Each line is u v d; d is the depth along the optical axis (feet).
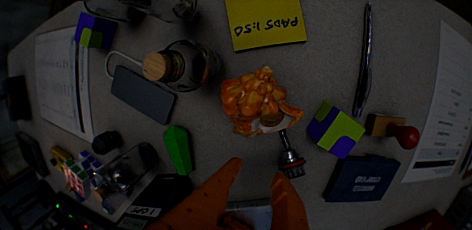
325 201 0.613
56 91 0.701
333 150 0.464
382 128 0.495
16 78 0.654
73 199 1.034
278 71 0.549
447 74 0.427
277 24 0.488
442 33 0.383
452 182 0.564
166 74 0.266
